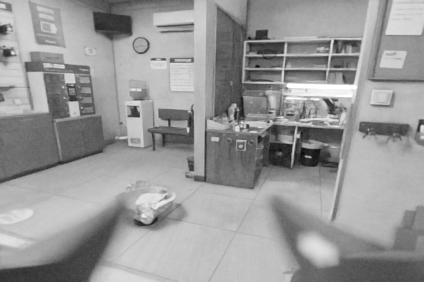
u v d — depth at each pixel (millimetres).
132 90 4063
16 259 63
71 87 3362
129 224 1946
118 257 1566
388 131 1166
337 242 75
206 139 2745
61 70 3208
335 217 1378
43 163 3040
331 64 3346
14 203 2227
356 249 71
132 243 1712
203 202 2353
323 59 3359
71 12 3499
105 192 2514
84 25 3728
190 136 2796
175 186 2712
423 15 1003
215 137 2614
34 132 2887
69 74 3308
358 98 1174
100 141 3857
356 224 1357
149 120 4340
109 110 4453
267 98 3719
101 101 4253
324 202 2402
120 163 3457
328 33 3257
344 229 84
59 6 3322
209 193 2555
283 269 1497
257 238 1805
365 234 1357
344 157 1272
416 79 1072
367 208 1313
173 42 3952
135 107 4232
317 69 3210
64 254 71
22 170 2816
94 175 2975
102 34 4065
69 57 3578
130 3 3922
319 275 82
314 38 3144
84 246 80
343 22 3169
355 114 1198
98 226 88
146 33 4050
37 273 61
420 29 1019
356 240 76
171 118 4243
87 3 3716
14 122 2670
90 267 84
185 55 3953
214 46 2578
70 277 74
